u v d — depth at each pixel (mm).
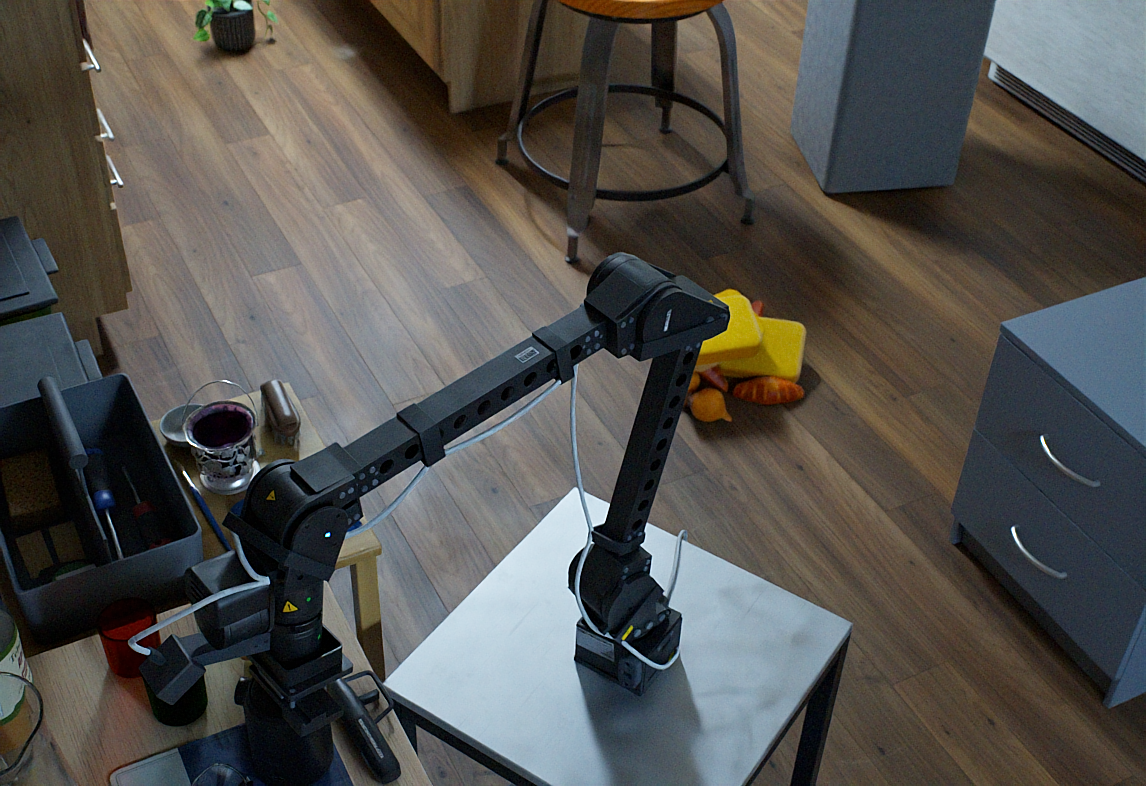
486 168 3971
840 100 3714
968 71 3706
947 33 3626
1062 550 2585
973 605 2797
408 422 1293
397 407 3204
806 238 3744
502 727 1691
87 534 1786
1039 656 2704
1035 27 4074
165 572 1670
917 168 3874
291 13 4662
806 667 1768
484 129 4130
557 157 4022
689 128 4158
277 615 1287
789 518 2966
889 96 3717
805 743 1961
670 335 1410
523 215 3798
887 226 3794
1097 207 3885
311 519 1208
